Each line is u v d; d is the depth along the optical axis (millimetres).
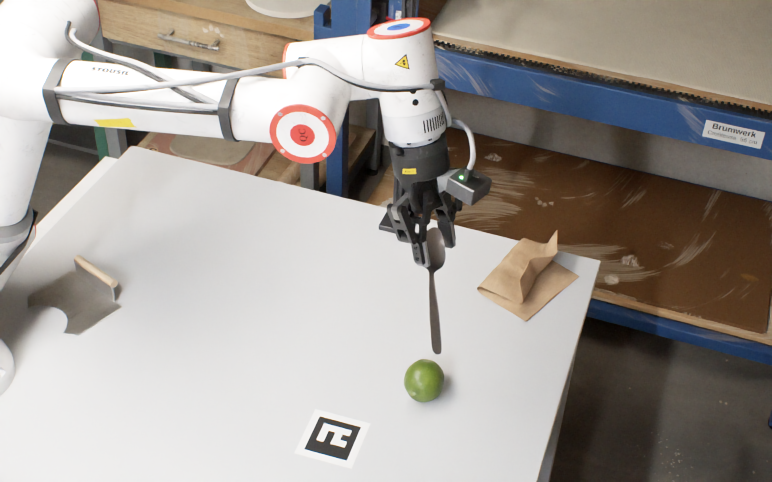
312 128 1198
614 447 2536
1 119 1427
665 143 2997
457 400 1640
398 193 1923
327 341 1727
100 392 1618
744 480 2477
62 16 1338
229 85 1213
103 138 3078
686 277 2640
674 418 2617
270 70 1228
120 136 2934
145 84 1182
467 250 1926
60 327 1723
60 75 1227
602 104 2219
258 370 1670
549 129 3099
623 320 2563
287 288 1822
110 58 1250
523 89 2262
